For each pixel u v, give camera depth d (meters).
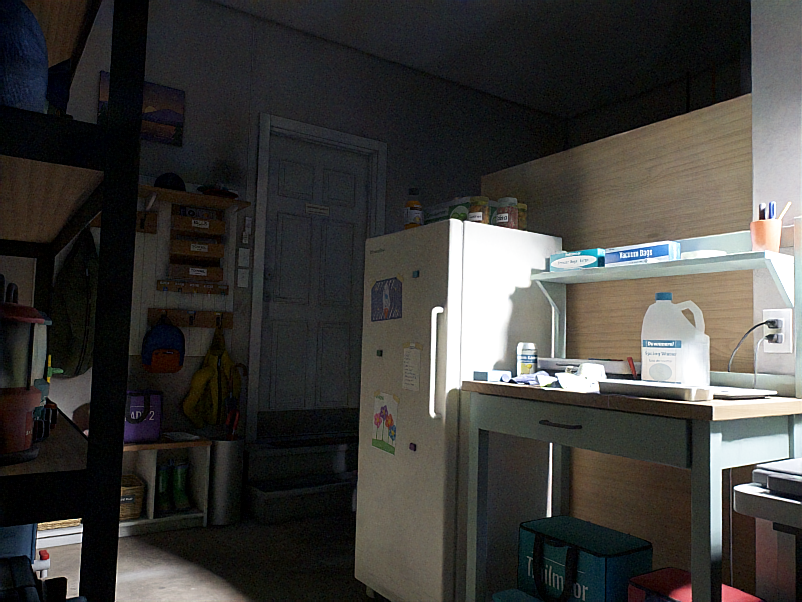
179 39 3.717
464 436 2.005
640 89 4.947
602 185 2.261
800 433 1.531
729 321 1.848
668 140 2.050
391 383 2.238
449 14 3.908
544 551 1.859
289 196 4.179
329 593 2.485
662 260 1.793
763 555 1.633
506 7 3.809
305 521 3.467
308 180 4.264
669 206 2.033
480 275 2.068
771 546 1.618
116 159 0.698
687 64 4.494
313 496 3.551
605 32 4.074
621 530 2.110
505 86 4.965
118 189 0.698
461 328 2.022
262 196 3.959
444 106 4.850
